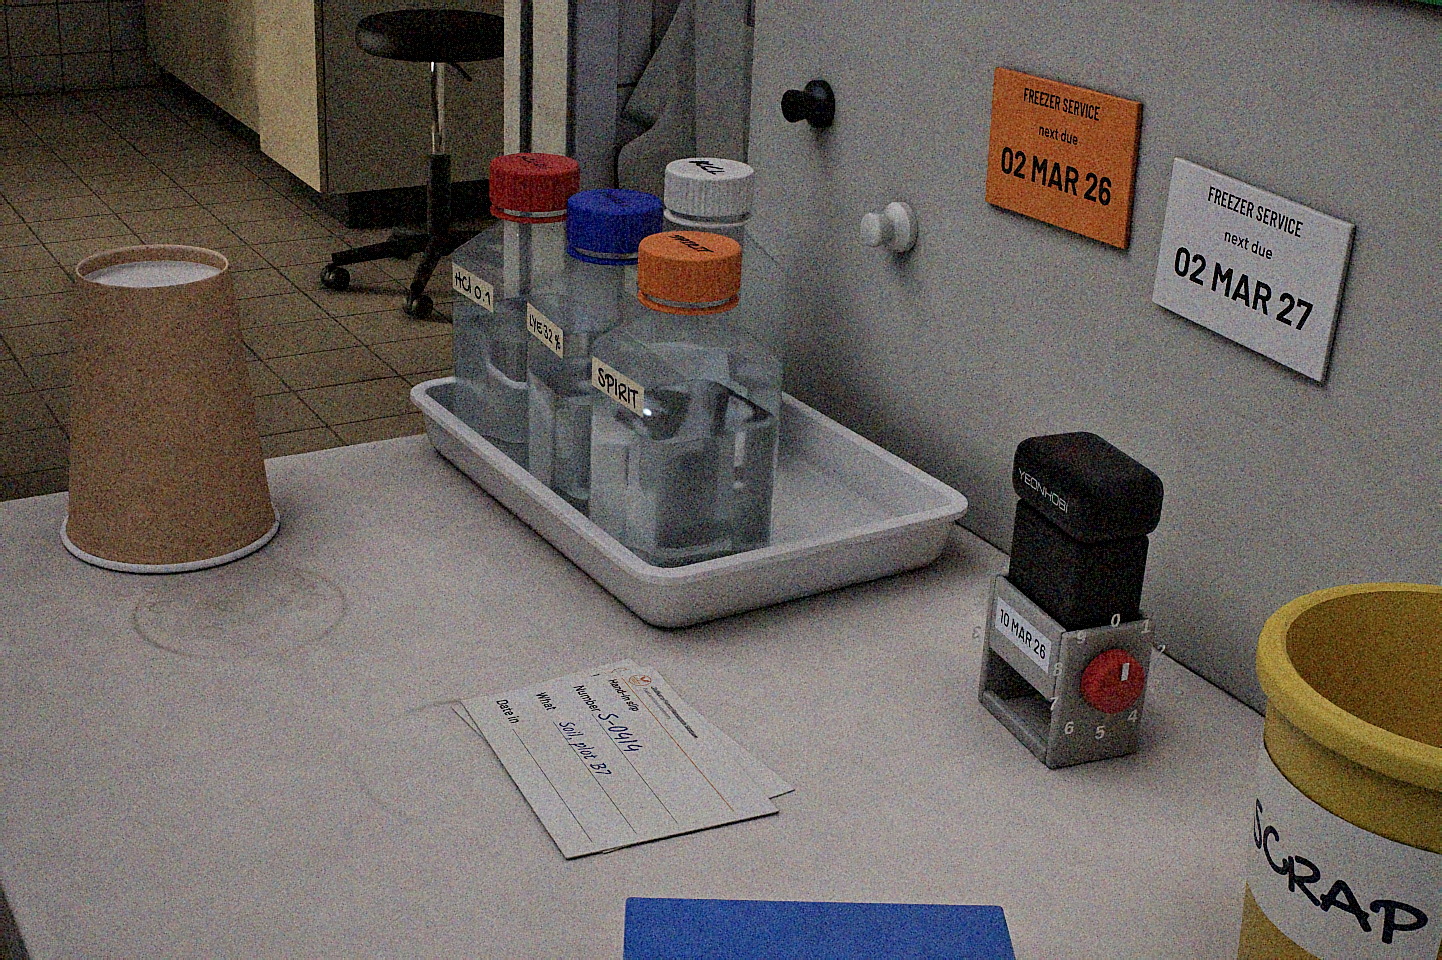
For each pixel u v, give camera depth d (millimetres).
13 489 3028
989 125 778
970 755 664
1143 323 718
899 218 833
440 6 4375
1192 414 703
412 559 788
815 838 612
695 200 828
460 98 4481
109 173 4857
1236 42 654
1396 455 622
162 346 741
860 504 845
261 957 544
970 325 812
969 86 786
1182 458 711
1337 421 642
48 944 544
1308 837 494
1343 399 638
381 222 4505
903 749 666
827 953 484
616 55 2559
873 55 841
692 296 717
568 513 764
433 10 4001
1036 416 783
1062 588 643
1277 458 669
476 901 573
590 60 2542
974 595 780
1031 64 749
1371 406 628
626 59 2585
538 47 2609
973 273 804
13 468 3104
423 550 797
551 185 822
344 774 635
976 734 677
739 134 2629
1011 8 754
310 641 719
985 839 616
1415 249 602
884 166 847
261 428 3309
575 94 2552
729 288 723
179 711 668
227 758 641
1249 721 693
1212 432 695
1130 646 648
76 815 605
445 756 648
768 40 913
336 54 4292
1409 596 544
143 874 578
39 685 680
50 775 626
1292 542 669
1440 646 548
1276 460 669
